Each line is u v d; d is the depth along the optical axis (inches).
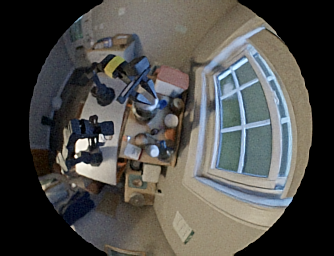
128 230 14.27
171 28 25.96
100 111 25.57
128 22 19.15
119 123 27.62
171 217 19.06
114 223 14.98
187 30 25.96
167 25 24.11
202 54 27.08
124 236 9.87
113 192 39.24
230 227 4.30
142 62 5.83
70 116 40.72
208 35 23.04
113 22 15.36
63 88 35.88
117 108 28.03
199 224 9.53
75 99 43.71
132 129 27.34
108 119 26.38
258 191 5.52
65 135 5.44
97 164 22.07
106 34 22.69
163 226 20.34
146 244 8.94
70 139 5.44
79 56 28.94
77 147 19.96
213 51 19.76
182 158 25.76
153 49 41.75
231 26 9.06
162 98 31.02
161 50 42.33
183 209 16.30
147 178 29.74
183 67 50.05
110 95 26.38
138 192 37.84
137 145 27.08
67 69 29.73
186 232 10.33
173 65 54.36
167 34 30.21
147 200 38.54
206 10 10.17
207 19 15.83
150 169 30.79
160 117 31.12
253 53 9.08
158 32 28.99
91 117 10.24
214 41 18.98
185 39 32.19
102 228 8.33
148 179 29.78
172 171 29.72
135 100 10.79
